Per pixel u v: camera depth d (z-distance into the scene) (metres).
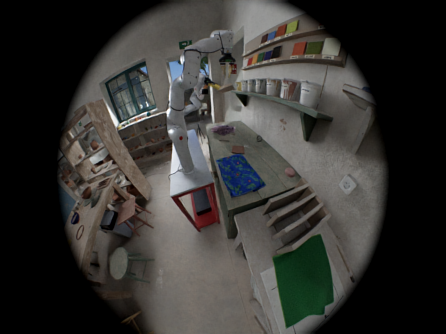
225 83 1.700
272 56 0.449
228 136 0.958
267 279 0.266
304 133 0.429
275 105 0.658
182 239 1.101
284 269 0.277
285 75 0.461
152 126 2.003
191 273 0.842
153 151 2.425
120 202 1.299
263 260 0.327
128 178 1.079
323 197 0.413
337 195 0.323
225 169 0.620
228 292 0.716
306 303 0.155
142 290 0.608
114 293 0.343
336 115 0.259
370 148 0.137
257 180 0.548
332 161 0.338
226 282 0.787
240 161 0.672
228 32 0.279
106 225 0.678
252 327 0.438
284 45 0.335
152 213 1.328
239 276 0.823
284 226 0.414
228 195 0.498
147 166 2.171
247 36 0.592
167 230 1.168
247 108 1.106
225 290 0.731
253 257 0.340
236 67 1.665
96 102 0.463
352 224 0.226
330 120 0.285
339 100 0.219
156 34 0.792
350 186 0.239
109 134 0.740
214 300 0.660
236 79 1.855
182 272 0.841
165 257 0.932
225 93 1.842
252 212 0.479
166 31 0.823
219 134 1.004
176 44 1.073
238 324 0.477
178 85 0.397
